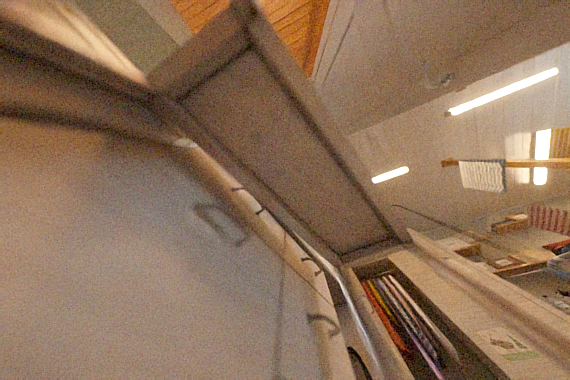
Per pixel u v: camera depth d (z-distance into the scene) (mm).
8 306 66
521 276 1360
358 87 745
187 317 120
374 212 365
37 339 67
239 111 265
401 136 1640
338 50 713
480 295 221
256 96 255
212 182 275
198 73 225
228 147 293
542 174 1771
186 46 198
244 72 240
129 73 183
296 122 273
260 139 286
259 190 296
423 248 329
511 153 1731
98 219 110
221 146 278
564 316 860
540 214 1442
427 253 316
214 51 204
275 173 318
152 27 401
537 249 1385
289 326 217
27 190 90
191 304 128
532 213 1494
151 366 90
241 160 305
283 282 275
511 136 1645
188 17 1214
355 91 783
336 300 666
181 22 416
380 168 1806
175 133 256
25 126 107
